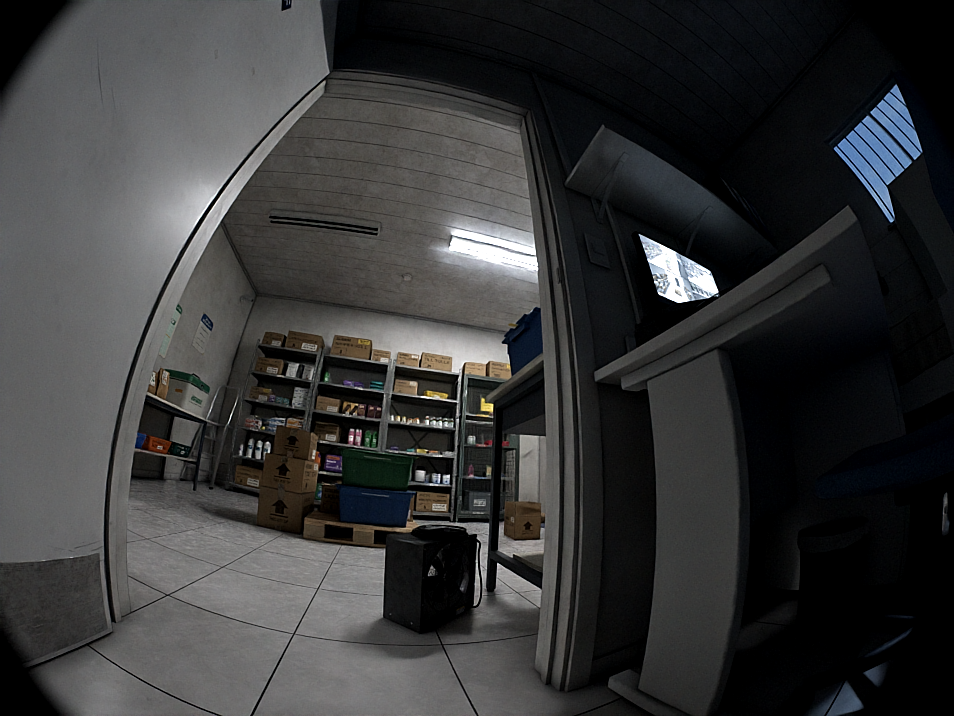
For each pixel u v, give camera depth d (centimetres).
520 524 240.8
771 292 30.2
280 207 267.5
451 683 45.4
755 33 65.9
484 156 222.7
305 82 79.5
